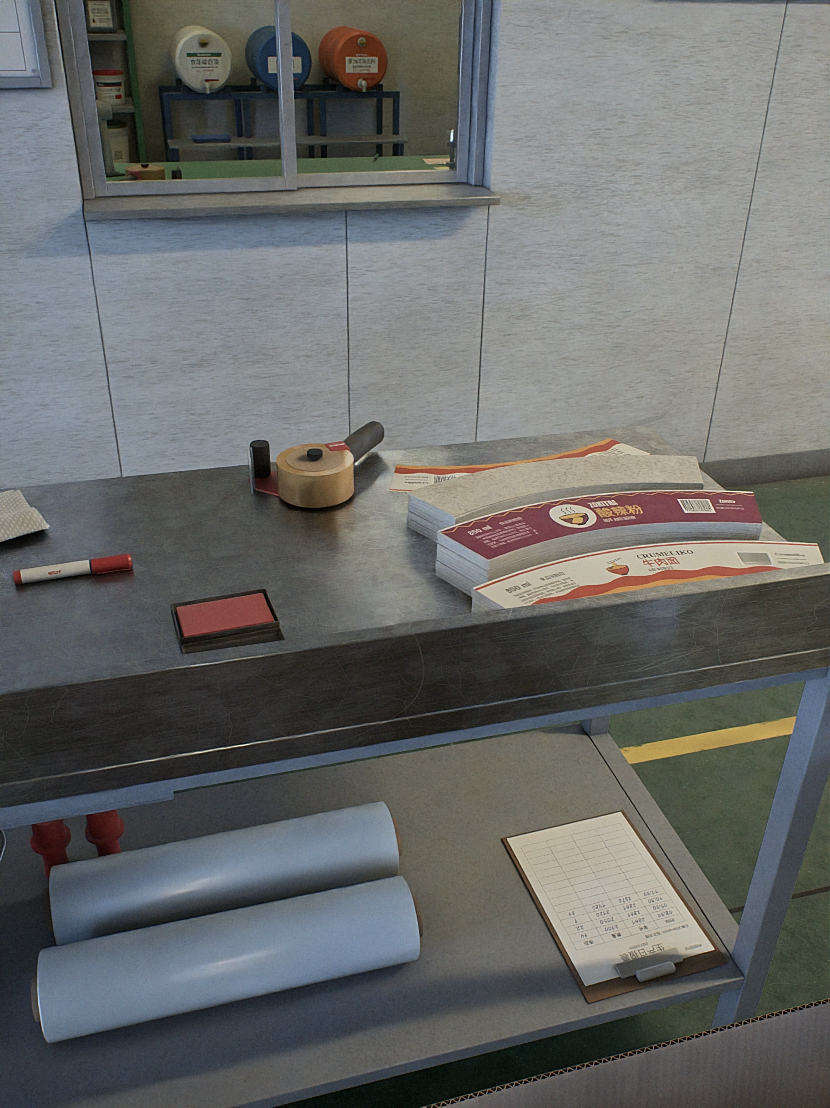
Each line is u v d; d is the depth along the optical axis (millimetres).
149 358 2541
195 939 1334
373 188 2546
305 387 2693
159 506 1361
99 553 1250
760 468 3251
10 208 2285
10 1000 1381
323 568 1229
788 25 2560
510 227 2626
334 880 1499
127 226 2372
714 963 1449
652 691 1063
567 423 2972
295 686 932
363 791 1743
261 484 1418
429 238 2582
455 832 1664
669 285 2836
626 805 1725
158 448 2666
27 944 1460
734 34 2534
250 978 1331
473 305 2706
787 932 1745
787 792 1276
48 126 2225
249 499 1384
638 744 2163
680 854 1631
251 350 2602
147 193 2408
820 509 3131
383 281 2606
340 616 1139
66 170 2278
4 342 2427
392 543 1285
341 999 1391
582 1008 1386
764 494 3214
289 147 2443
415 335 2704
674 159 2655
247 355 2606
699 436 3125
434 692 981
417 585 1199
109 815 1526
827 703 1182
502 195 2578
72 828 1656
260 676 915
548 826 1679
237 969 1325
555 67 2456
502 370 2827
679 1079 842
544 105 2494
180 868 1444
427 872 1589
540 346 2822
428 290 2651
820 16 2571
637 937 1485
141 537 1287
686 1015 1602
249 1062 1309
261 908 1384
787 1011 858
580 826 1675
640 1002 1396
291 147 2444
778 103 2656
